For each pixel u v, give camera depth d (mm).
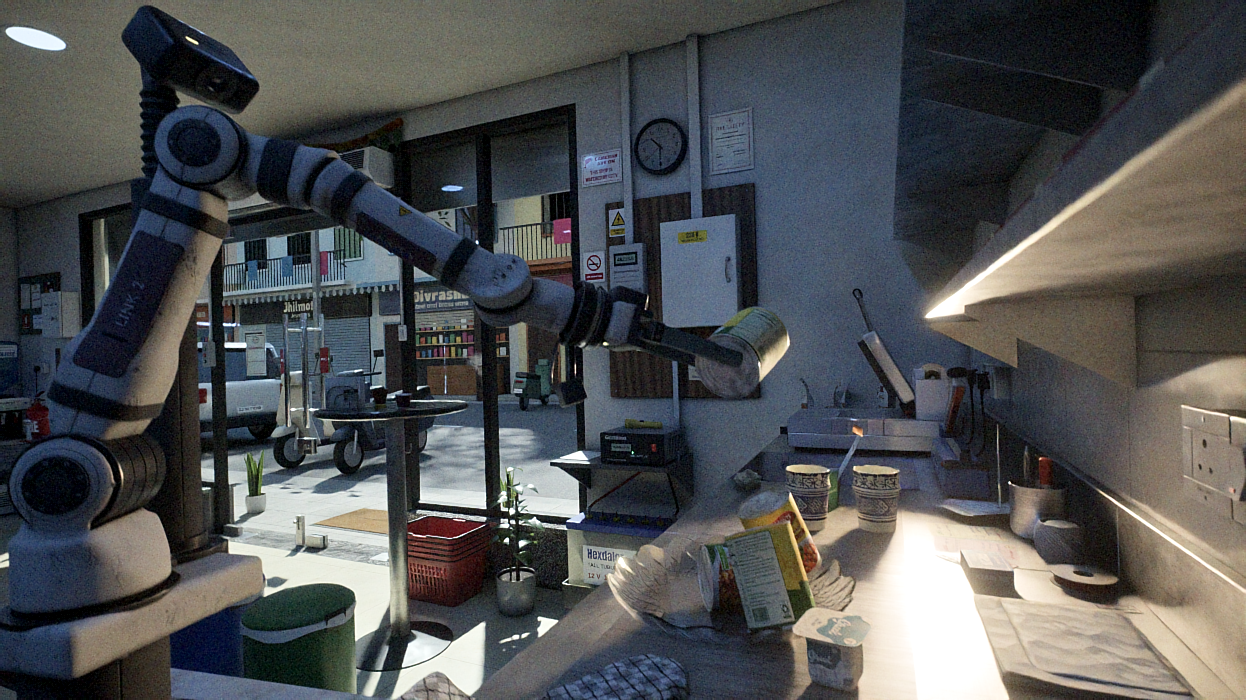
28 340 5179
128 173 4381
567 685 535
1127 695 513
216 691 696
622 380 2855
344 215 543
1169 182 198
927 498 1212
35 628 460
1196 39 140
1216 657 549
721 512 1152
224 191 533
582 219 2954
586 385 2956
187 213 510
